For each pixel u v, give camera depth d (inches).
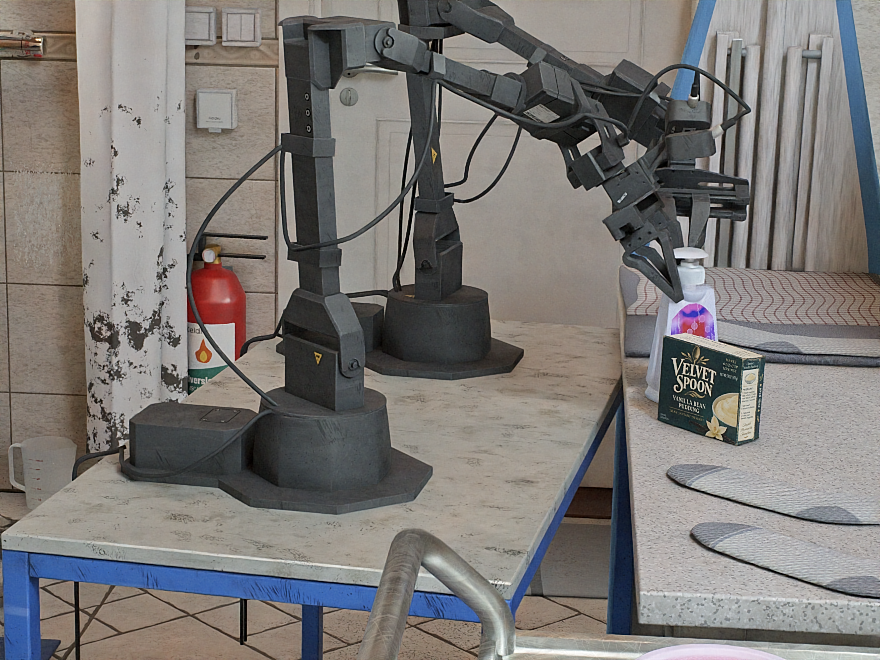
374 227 179.41
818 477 70.93
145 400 166.73
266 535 68.89
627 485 102.49
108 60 159.86
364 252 180.01
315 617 108.10
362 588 66.07
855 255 109.04
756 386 74.55
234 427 74.53
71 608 152.02
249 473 74.75
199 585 67.38
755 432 75.10
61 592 155.31
